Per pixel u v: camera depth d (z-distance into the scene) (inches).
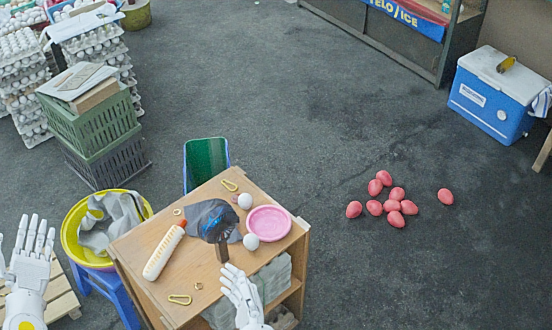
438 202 84.04
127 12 126.45
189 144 73.66
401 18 105.74
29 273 31.23
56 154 96.01
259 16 134.58
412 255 76.30
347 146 95.03
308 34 126.50
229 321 52.38
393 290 71.88
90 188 88.37
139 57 121.22
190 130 99.81
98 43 85.91
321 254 77.23
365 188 87.03
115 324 68.85
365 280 73.42
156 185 89.02
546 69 92.87
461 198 84.48
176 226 49.86
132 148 86.21
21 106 90.12
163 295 45.82
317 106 104.25
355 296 71.49
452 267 74.21
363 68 114.44
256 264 48.21
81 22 87.52
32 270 31.54
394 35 112.36
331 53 119.46
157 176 90.67
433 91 107.53
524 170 88.90
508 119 89.96
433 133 97.21
